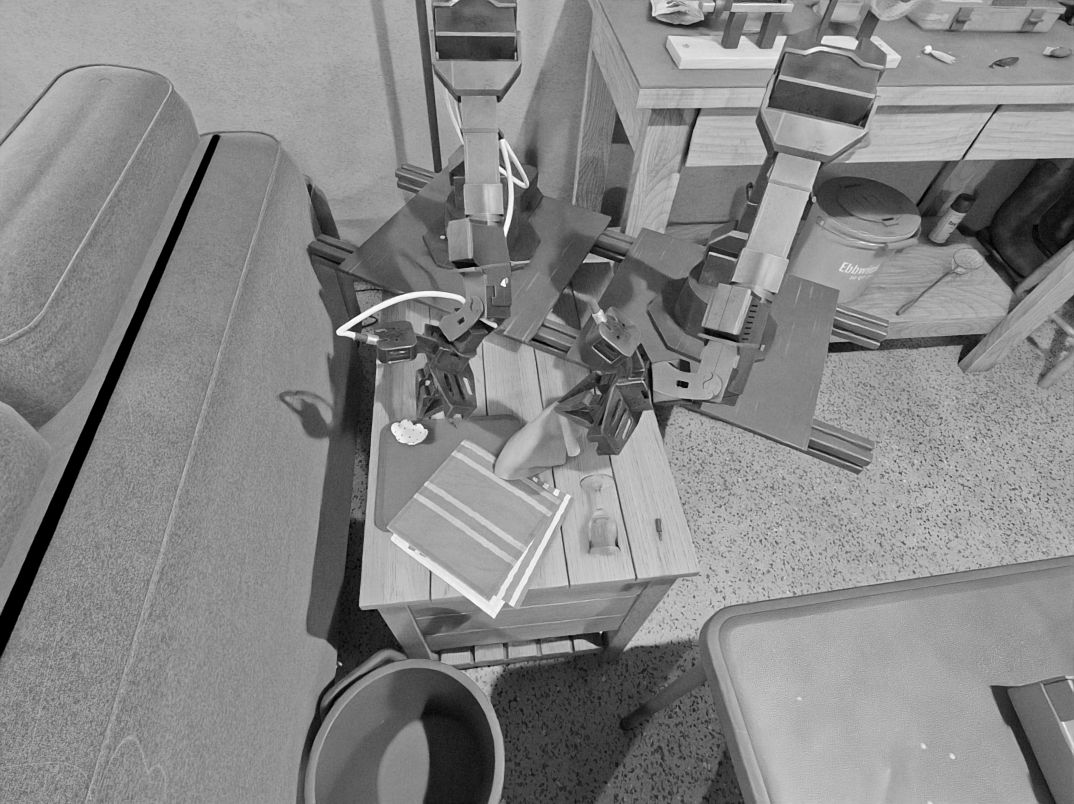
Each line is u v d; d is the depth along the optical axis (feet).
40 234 2.059
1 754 1.385
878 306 5.279
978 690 1.804
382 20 4.262
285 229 3.047
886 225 4.603
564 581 2.310
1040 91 3.200
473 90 2.029
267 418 2.602
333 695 2.968
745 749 1.688
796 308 3.137
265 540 2.478
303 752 2.787
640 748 3.670
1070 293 4.924
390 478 2.546
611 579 2.324
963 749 1.702
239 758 2.094
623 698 3.842
